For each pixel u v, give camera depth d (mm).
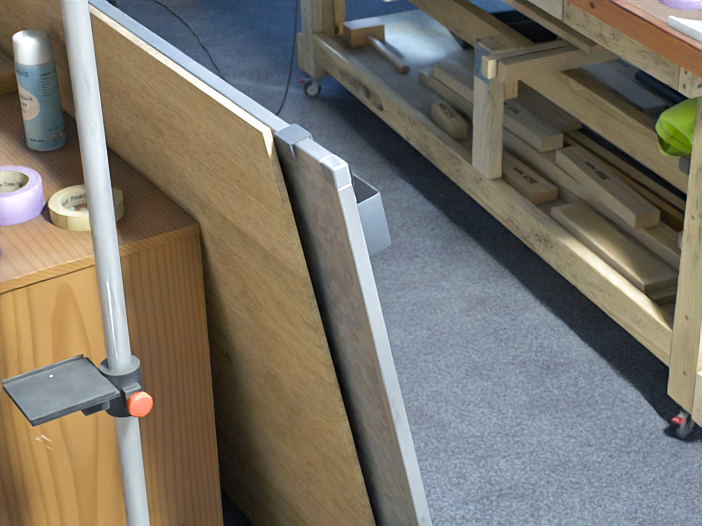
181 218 2326
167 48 2153
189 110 2094
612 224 3519
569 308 3664
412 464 2107
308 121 4657
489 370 3437
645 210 3415
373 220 1923
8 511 2357
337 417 2185
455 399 3340
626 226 3473
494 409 3304
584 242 3471
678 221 3473
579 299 3699
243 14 5484
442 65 4189
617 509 3002
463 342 3541
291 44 5220
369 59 4538
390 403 2032
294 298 2094
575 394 3347
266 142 1898
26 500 2367
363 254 1891
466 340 3549
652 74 2820
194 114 2084
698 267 2978
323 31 4672
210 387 2472
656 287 3283
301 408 2321
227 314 2426
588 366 3443
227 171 2080
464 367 3450
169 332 2378
